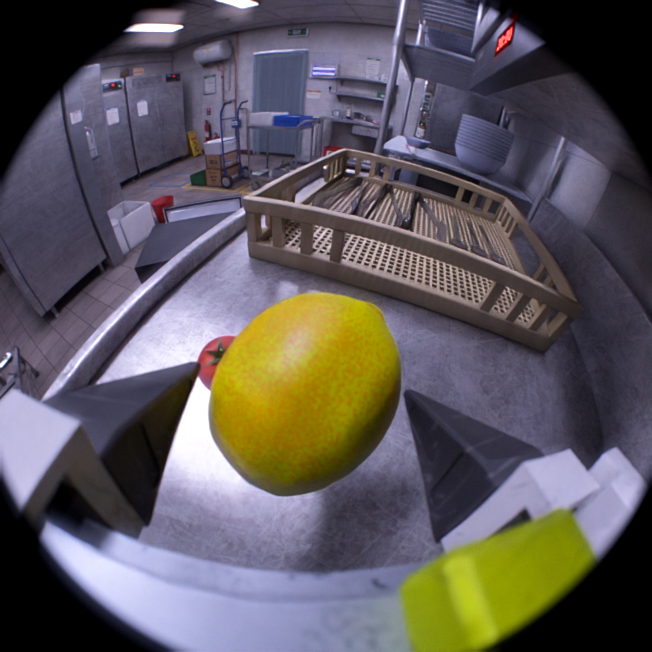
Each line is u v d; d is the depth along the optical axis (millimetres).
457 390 259
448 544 51
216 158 2649
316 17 1980
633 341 198
